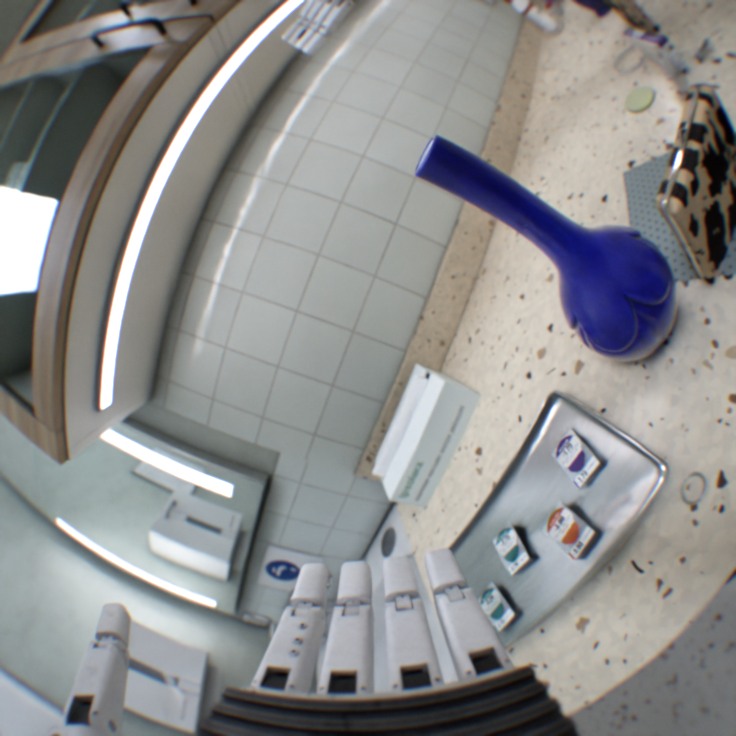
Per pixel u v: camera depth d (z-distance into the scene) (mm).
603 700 239
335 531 609
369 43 367
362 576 111
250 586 631
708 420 96
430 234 491
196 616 598
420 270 504
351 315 507
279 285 479
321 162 437
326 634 465
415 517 432
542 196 356
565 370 257
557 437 236
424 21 351
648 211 166
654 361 156
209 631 568
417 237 490
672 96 85
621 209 203
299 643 67
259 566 614
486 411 368
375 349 526
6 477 450
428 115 432
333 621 81
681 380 127
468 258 500
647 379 160
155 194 264
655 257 113
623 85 154
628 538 127
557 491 211
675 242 137
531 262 359
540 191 363
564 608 143
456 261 499
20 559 291
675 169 74
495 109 436
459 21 352
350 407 544
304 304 492
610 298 133
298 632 74
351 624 79
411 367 532
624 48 117
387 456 448
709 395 99
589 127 245
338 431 552
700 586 51
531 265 358
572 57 250
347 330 512
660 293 112
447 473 401
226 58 208
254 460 552
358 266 489
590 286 141
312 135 420
